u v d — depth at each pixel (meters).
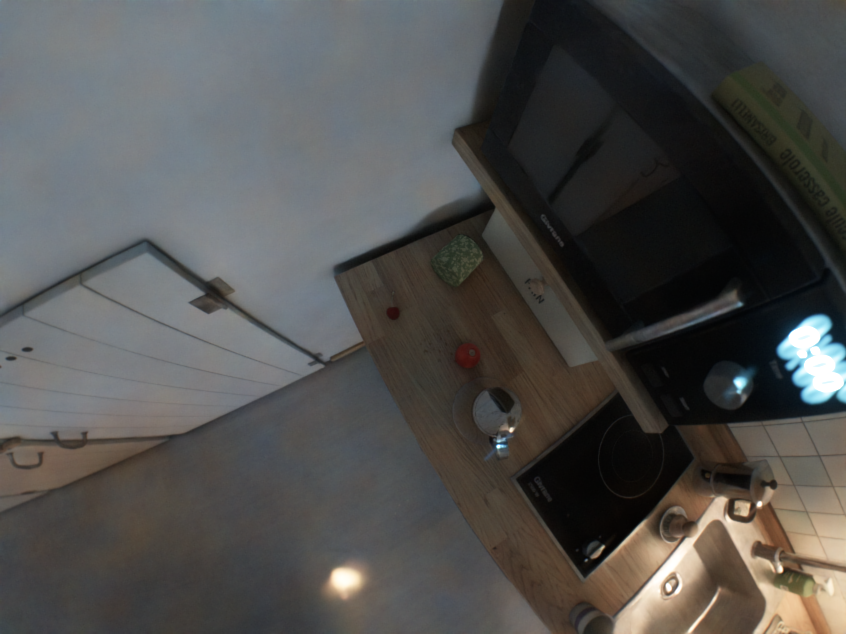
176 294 0.385
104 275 0.269
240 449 1.078
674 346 0.293
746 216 0.194
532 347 0.676
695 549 0.654
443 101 0.428
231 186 0.334
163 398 0.636
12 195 0.146
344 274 0.651
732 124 0.208
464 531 1.145
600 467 0.578
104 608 0.510
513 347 0.667
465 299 0.691
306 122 0.330
